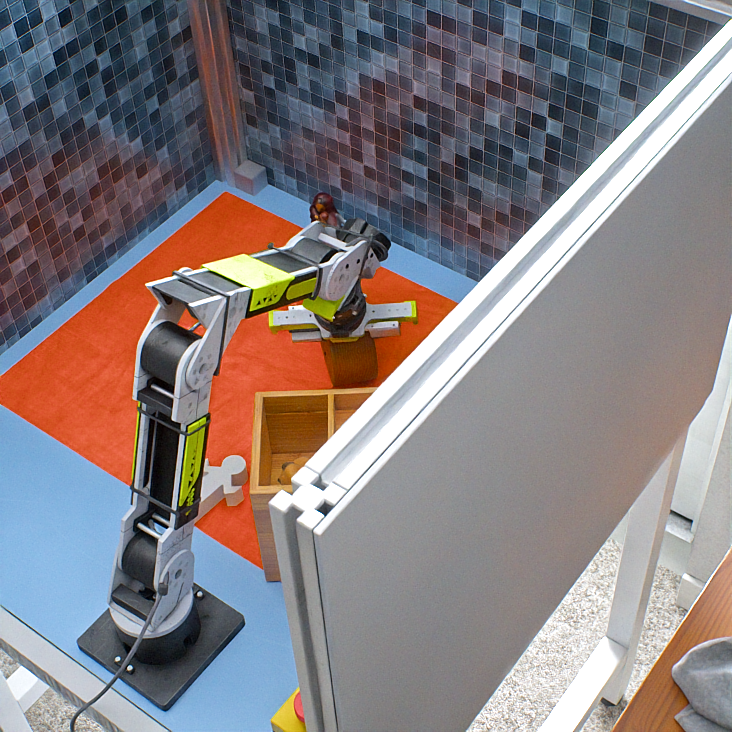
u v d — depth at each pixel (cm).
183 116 190.8
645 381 138.2
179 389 124.5
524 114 159.2
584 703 208.2
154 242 195.2
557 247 102.5
